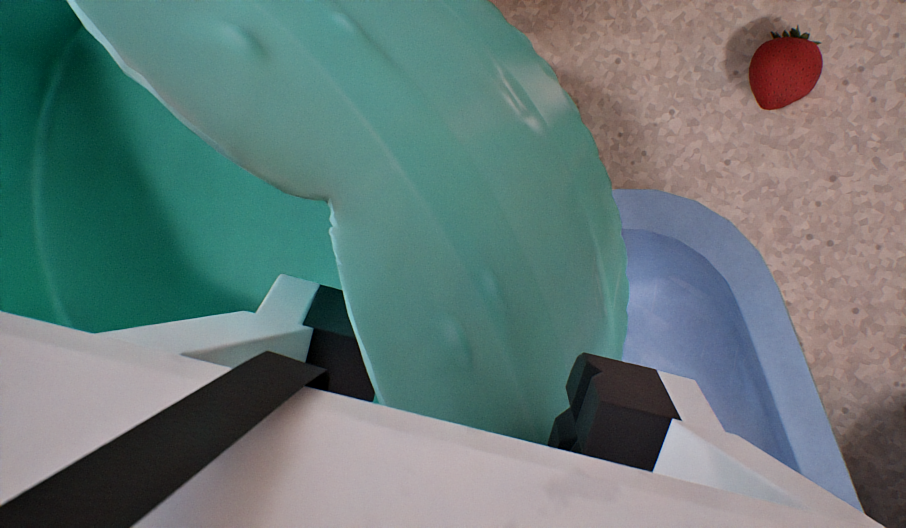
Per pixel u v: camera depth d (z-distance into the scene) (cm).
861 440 33.3
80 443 5.2
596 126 36.8
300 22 11.9
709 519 6.3
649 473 6.9
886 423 33.0
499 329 11.9
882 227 33.0
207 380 6.3
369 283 9.5
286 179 9.3
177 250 24.6
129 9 9.2
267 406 5.8
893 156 32.9
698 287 34.6
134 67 8.5
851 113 33.3
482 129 14.6
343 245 9.5
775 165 34.3
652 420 10.3
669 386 11.2
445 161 12.7
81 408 5.6
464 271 11.6
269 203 23.2
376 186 10.8
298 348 9.9
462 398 10.4
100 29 8.5
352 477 5.6
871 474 33.2
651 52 35.9
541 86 18.6
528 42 19.7
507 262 13.0
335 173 10.2
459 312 11.1
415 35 14.8
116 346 6.5
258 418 5.5
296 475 5.5
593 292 16.8
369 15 14.1
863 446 33.3
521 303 12.9
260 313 10.0
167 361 6.5
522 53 18.9
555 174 16.7
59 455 5.1
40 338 6.2
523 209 14.5
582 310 15.8
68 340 6.4
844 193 33.5
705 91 35.2
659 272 35.0
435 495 5.7
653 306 35.6
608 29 36.5
